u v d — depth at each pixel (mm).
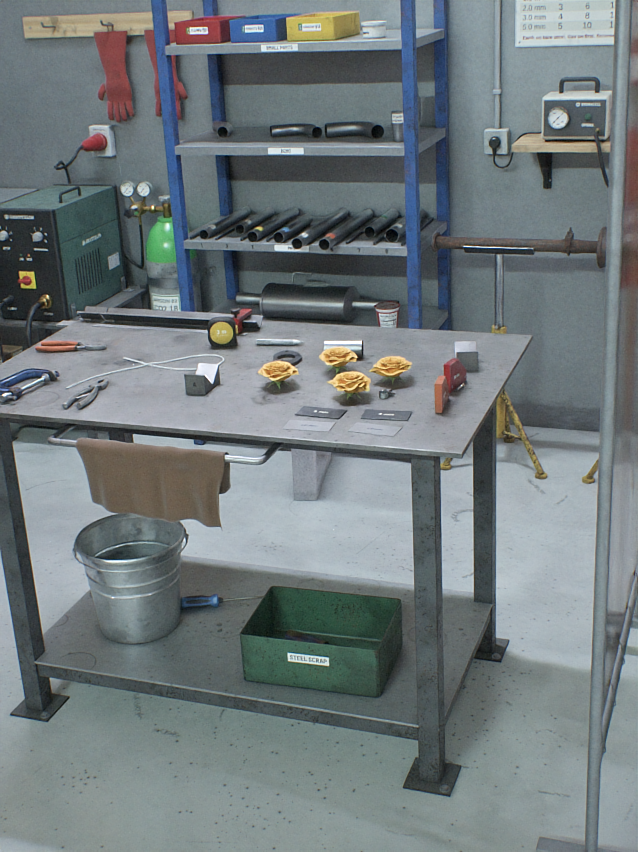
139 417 2600
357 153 4053
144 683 2930
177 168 4301
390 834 2595
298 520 4036
